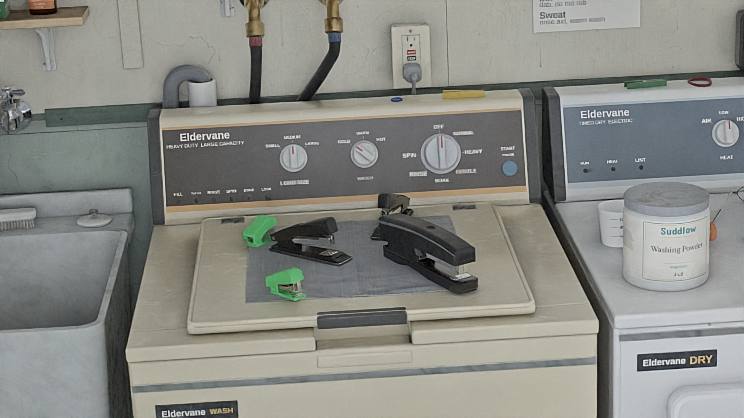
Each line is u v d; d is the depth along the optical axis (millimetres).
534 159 2832
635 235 2406
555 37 2966
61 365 2488
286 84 2966
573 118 2839
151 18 2913
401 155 2826
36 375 2491
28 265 2915
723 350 2363
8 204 2978
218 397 2327
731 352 2364
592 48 2976
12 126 2888
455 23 2947
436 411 2353
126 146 2986
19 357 2479
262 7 2915
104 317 2506
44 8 2830
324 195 2818
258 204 2813
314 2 2920
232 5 2912
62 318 2945
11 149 2976
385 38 2949
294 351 2309
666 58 2990
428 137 2829
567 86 2904
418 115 2829
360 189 2821
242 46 2939
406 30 2907
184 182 2810
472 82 2984
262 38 2936
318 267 2515
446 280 2393
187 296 2479
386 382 2334
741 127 2849
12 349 2473
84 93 2950
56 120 2955
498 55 2970
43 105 2953
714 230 2553
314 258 2536
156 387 2314
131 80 2947
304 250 2557
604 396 2449
